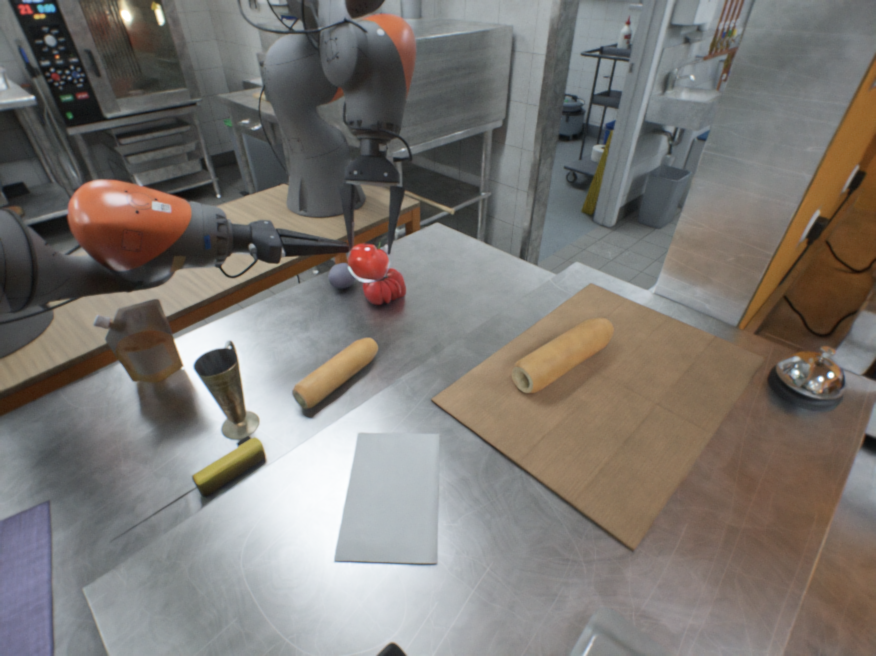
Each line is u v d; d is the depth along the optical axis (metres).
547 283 0.886
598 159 3.958
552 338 0.751
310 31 0.781
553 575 0.468
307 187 1.338
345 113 0.873
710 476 0.556
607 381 0.674
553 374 0.640
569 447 0.584
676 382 0.672
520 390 0.661
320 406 0.836
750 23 0.602
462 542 0.495
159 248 0.686
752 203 0.688
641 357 0.714
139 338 0.832
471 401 0.645
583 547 0.490
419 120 1.853
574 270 0.922
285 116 1.226
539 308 0.823
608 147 3.215
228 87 4.146
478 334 0.768
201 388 0.873
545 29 1.938
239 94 2.768
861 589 0.590
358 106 0.818
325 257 1.263
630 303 0.826
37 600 0.584
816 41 0.567
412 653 0.416
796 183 0.641
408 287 1.137
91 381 0.889
